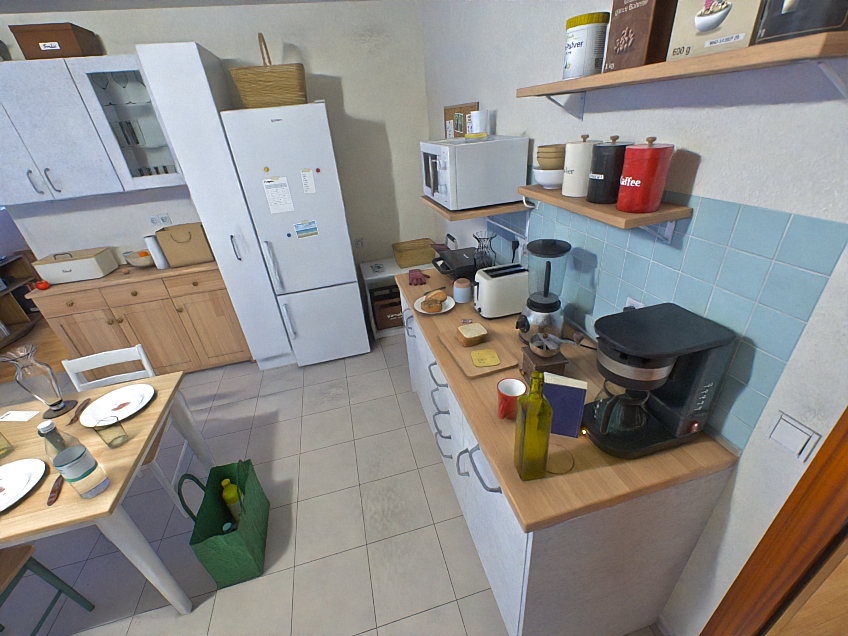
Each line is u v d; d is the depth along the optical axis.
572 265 1.449
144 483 2.115
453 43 2.154
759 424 0.863
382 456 2.140
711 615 1.112
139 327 2.722
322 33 2.524
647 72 0.725
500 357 1.344
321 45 2.553
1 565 1.299
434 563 1.607
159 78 1.983
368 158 2.958
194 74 2.012
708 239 0.896
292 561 1.665
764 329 0.812
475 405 1.159
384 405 2.520
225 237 2.427
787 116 0.700
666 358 0.797
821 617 1.336
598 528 0.909
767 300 0.795
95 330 2.655
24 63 2.004
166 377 1.722
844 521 0.732
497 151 1.510
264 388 2.799
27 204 2.549
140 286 2.588
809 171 0.684
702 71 0.625
